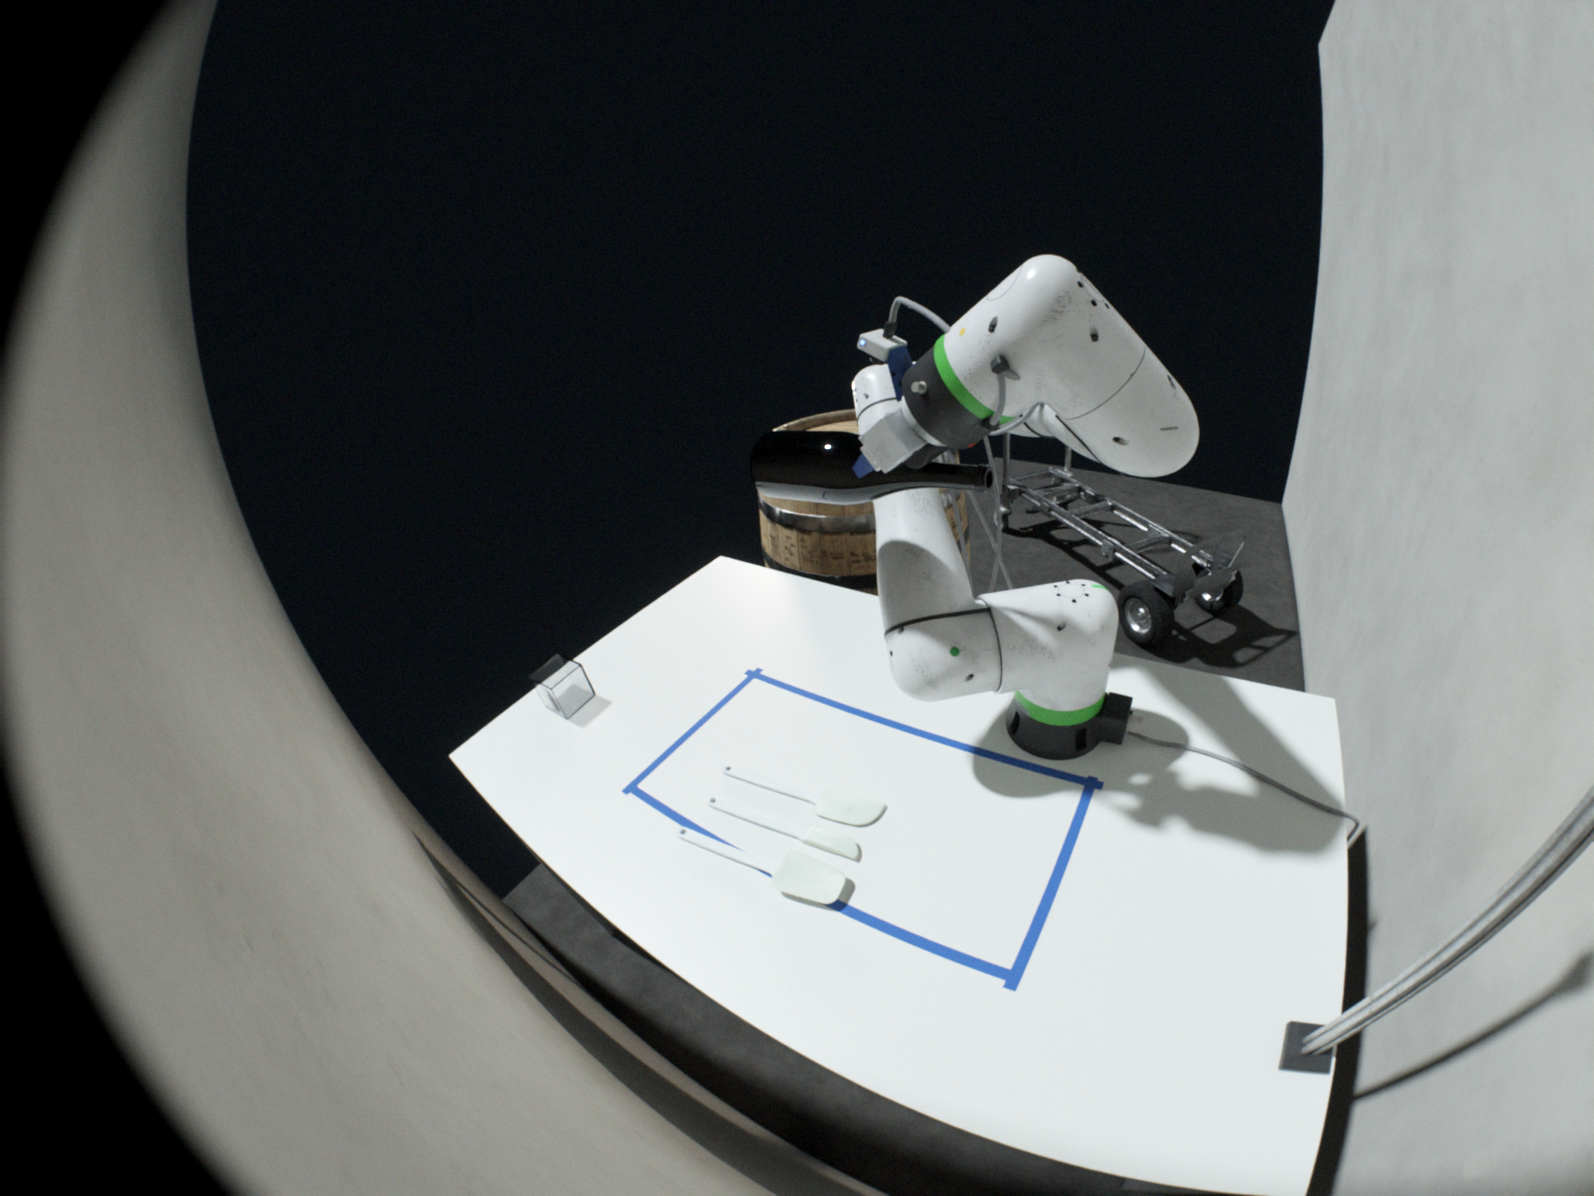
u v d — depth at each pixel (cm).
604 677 97.9
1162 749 80.2
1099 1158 32.6
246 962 5.5
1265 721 82.6
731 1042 91.8
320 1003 8.2
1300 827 64.2
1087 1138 34.8
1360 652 131.6
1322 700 84.9
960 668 68.9
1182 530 293.8
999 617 70.5
